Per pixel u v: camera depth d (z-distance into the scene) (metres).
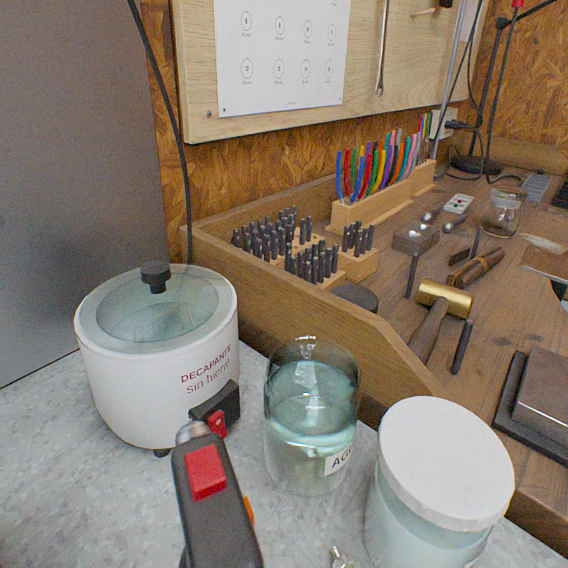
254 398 0.384
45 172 0.349
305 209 0.681
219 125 0.475
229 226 0.542
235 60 0.461
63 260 0.386
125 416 0.296
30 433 0.336
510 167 1.225
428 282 0.495
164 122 0.434
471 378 0.394
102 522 0.277
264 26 0.480
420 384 0.322
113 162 0.396
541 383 0.351
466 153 1.320
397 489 0.218
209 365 0.301
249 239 0.503
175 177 0.469
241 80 0.478
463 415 0.256
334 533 0.279
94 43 0.348
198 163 0.490
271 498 0.299
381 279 0.561
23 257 0.356
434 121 1.061
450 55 1.001
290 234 0.536
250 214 0.569
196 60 0.422
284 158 0.623
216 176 0.520
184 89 0.427
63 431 0.339
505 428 0.333
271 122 0.547
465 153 1.322
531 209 0.873
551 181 1.100
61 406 0.363
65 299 0.400
